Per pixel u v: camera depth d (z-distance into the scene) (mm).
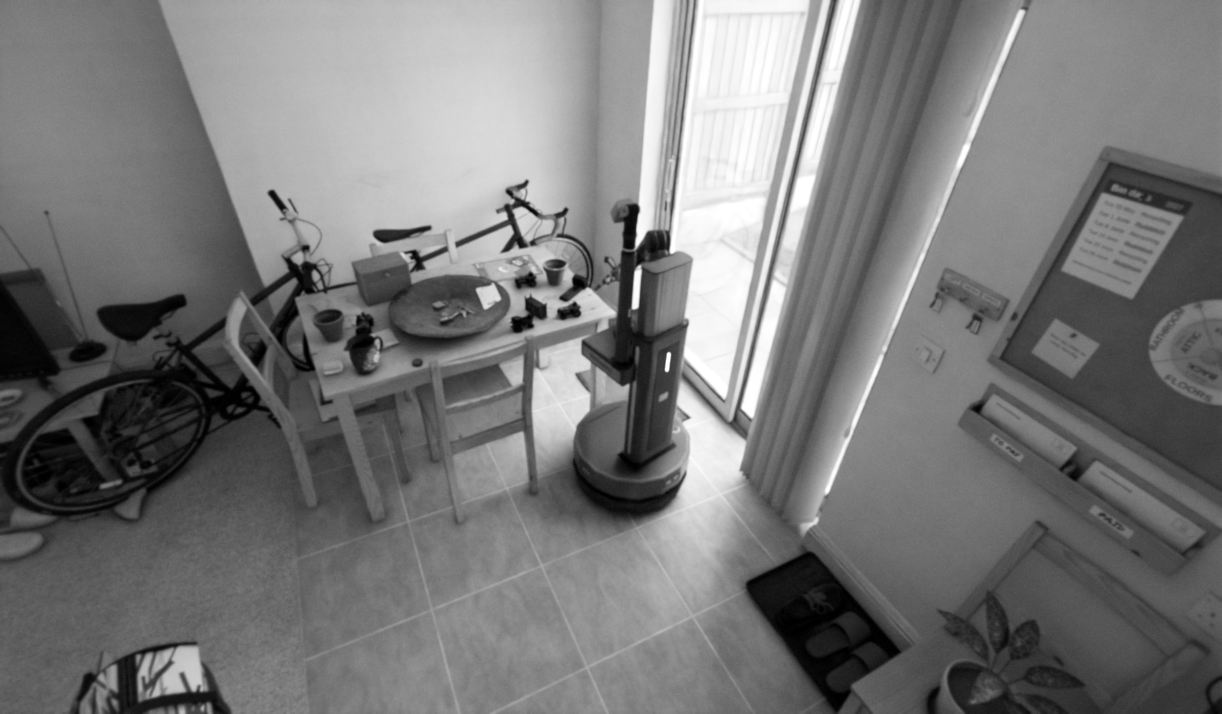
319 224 2896
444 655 2027
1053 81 1257
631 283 1922
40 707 1849
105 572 2229
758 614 2192
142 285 2900
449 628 2104
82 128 2470
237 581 2220
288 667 1975
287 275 2518
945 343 1641
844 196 1793
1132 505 1297
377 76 2650
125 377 2162
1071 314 1326
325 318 2250
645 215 3108
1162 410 1215
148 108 2530
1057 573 1510
